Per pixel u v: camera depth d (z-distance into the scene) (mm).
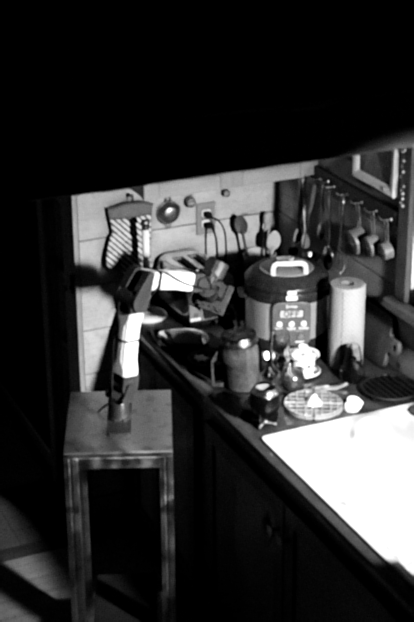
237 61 2871
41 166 2867
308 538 3764
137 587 4442
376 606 3456
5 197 2859
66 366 5312
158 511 4901
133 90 2796
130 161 2946
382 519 3618
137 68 2785
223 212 4906
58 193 2904
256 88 2990
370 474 4119
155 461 3979
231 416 4094
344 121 3128
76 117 2844
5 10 2564
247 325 4517
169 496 4023
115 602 4367
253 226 4977
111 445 4002
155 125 2940
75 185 2914
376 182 4260
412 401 4175
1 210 5620
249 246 5000
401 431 4110
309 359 4299
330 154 3144
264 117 3041
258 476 4014
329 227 4585
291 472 3786
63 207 4744
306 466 4024
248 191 4918
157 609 4502
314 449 4019
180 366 4414
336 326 4319
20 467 5630
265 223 4932
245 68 2884
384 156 4204
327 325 4704
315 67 2948
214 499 4387
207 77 2856
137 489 5081
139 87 2799
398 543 3663
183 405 4490
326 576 3715
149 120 2913
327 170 4590
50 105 2641
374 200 4309
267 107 3018
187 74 2835
